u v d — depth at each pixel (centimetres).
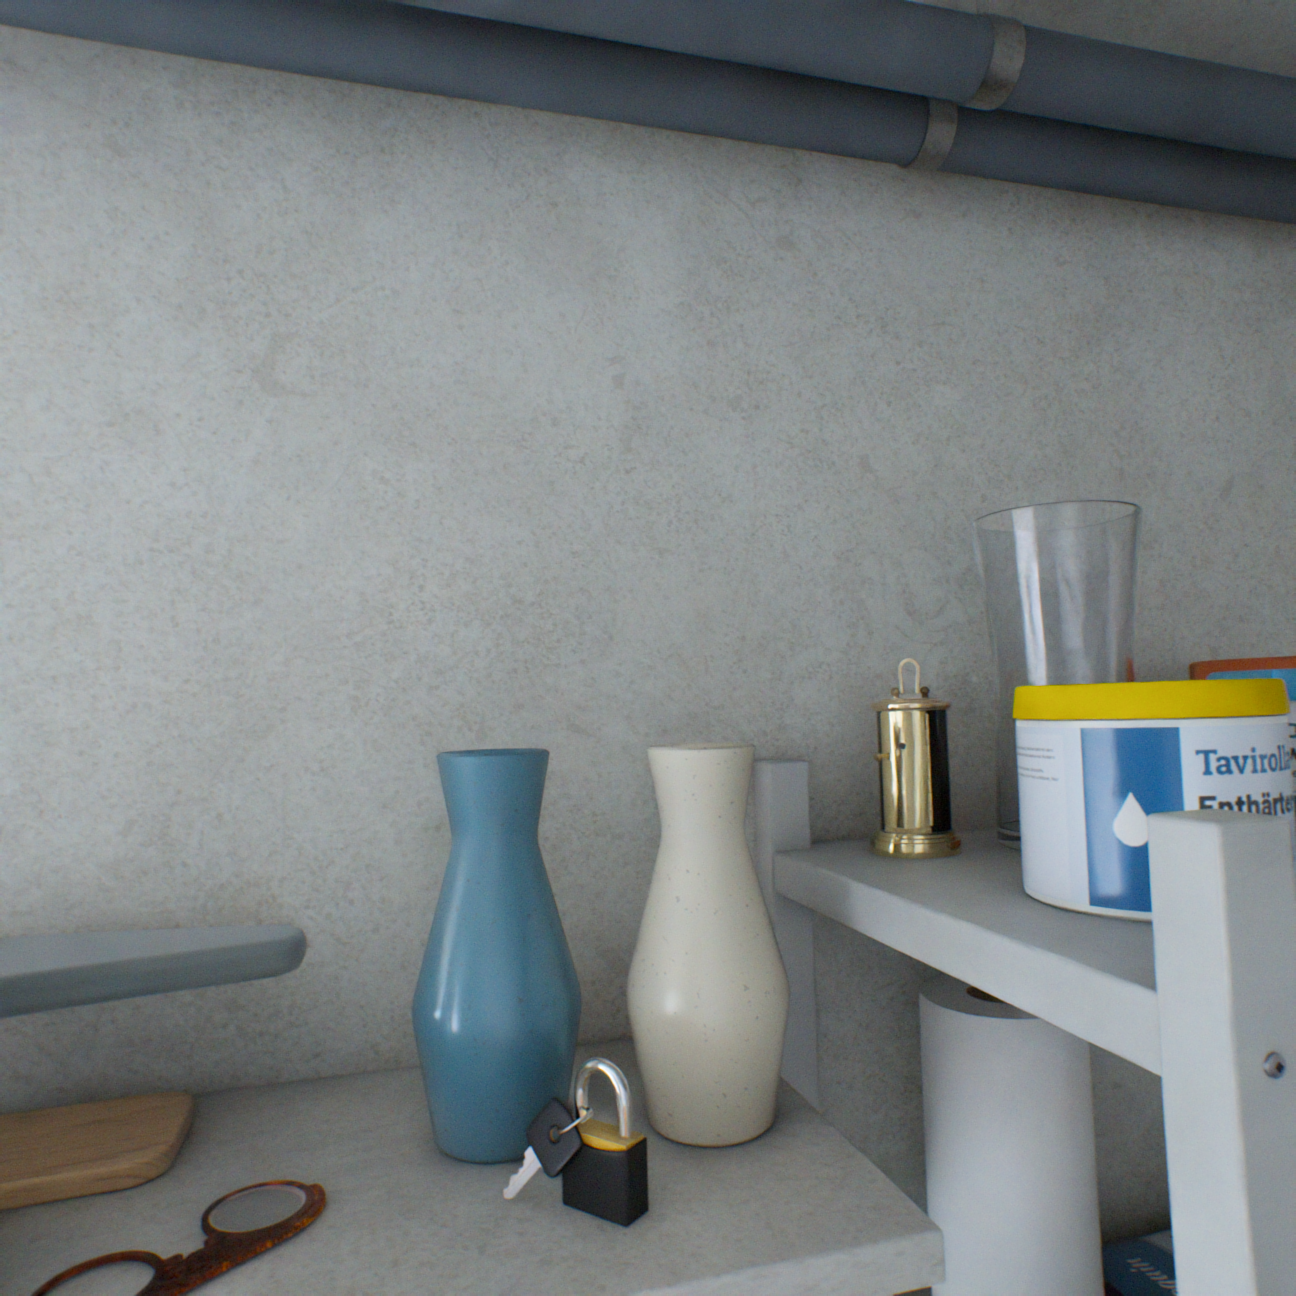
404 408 61.9
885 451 71.7
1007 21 58.5
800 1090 62.4
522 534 63.4
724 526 67.6
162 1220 41.3
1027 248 76.9
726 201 69.6
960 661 72.2
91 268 57.2
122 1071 54.4
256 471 59.0
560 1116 41.9
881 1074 67.8
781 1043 48.4
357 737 59.5
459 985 45.5
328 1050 57.6
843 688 69.2
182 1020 55.5
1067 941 37.9
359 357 61.3
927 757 59.4
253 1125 50.6
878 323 72.4
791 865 60.4
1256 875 28.7
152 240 58.3
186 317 58.5
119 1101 51.3
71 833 54.6
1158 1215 73.4
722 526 67.5
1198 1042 29.2
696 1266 36.9
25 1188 42.9
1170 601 78.2
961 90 59.7
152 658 56.5
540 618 63.4
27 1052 53.2
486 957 45.7
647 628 65.4
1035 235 77.2
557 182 66.0
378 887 59.2
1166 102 62.5
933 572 72.1
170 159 59.0
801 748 67.9
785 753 67.6
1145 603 77.5
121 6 51.7
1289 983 28.8
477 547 62.5
